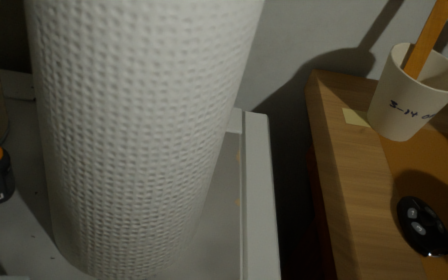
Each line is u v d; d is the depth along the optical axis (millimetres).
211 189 409
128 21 168
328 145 413
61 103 209
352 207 359
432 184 405
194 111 217
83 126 212
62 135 225
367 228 347
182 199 275
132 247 289
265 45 495
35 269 316
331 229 373
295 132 597
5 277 245
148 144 220
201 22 178
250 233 384
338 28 482
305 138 606
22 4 450
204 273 346
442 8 410
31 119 417
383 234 347
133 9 165
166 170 241
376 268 321
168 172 243
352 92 486
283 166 648
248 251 370
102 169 232
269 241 383
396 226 356
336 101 465
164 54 182
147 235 284
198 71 197
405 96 396
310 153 548
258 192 421
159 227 283
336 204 371
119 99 196
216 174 424
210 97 218
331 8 464
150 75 188
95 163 229
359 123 446
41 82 214
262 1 209
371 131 442
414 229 345
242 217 399
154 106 202
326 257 445
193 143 237
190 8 170
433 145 450
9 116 413
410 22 479
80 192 251
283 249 822
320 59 511
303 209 729
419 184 401
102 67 184
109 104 199
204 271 347
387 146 430
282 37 488
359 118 452
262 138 478
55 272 318
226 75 217
